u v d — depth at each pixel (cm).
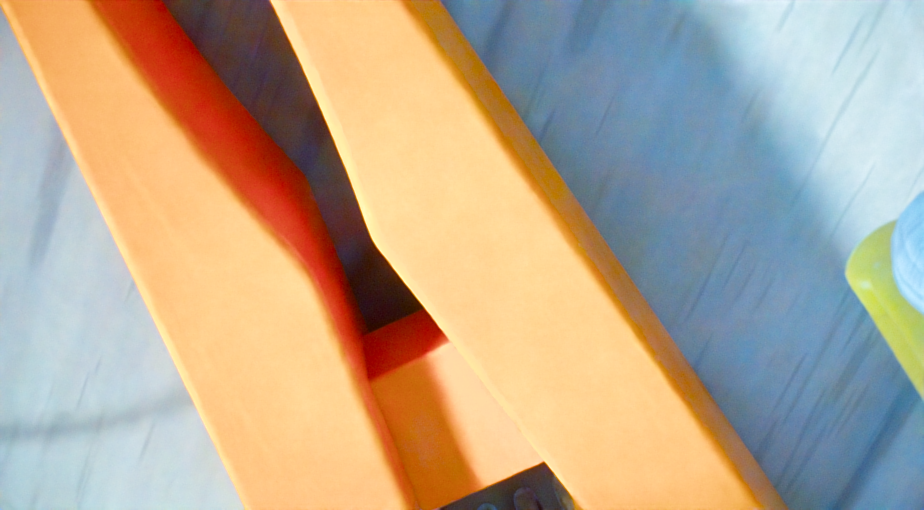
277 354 10.3
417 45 9.4
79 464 12.4
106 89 9.3
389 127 9.6
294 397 10.5
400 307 12.0
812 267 12.3
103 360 11.9
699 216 12.0
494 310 10.3
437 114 9.6
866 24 11.4
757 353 12.7
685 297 12.3
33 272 11.5
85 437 12.3
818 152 11.8
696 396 11.5
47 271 11.5
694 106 11.5
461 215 10.0
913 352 6.1
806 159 11.9
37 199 11.2
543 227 10.1
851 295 12.5
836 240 12.2
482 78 10.4
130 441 12.3
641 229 12.0
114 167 9.5
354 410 10.6
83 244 11.5
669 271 12.2
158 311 10.0
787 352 12.7
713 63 11.4
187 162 9.6
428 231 10.0
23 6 9.0
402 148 9.7
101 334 11.8
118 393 12.1
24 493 12.4
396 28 9.3
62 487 12.4
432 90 9.5
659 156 11.7
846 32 11.4
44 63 9.1
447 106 9.6
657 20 11.2
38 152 11.1
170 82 9.7
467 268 10.2
